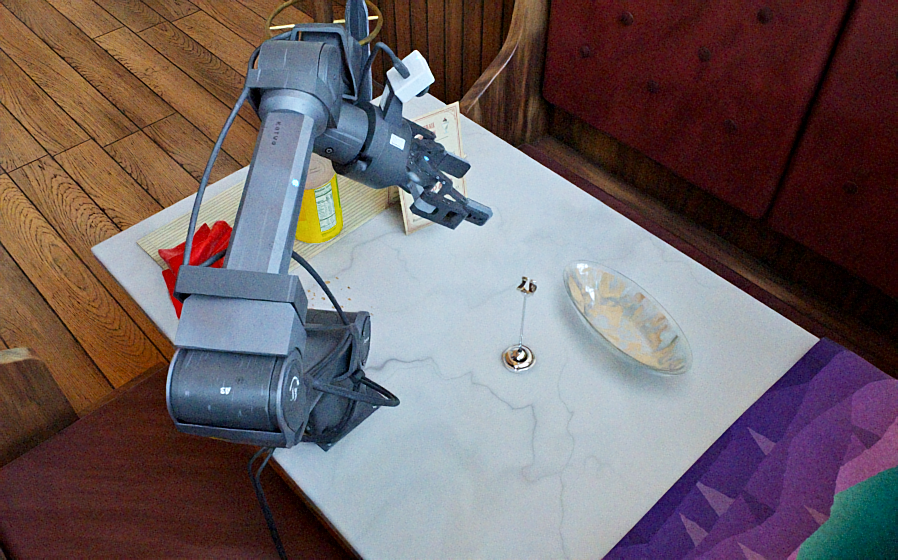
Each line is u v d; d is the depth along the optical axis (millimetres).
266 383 539
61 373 1913
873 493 851
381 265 1093
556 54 1551
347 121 732
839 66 1140
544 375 965
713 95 1327
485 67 1940
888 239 1222
